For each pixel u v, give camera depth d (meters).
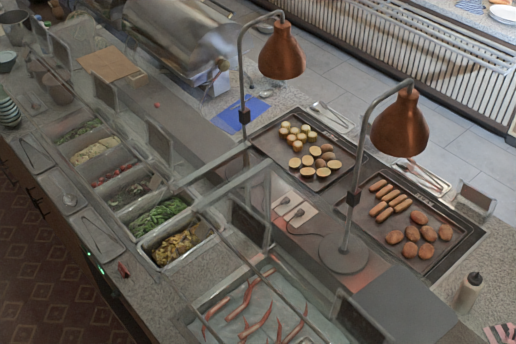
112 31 3.049
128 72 1.963
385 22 3.813
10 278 2.827
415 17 3.369
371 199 2.049
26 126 2.435
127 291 1.784
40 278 2.823
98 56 2.047
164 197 2.140
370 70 4.182
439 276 1.795
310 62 4.282
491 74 3.338
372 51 4.039
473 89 3.484
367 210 2.008
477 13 3.248
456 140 3.559
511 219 3.053
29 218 3.132
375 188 2.064
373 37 3.979
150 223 2.030
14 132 2.405
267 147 2.279
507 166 3.369
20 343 2.554
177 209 2.086
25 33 2.908
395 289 1.266
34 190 2.598
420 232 1.926
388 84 4.040
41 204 2.684
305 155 2.238
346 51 4.370
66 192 2.121
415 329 1.190
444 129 3.644
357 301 1.245
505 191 3.213
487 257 1.855
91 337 2.570
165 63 2.525
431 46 3.579
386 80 4.079
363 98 3.918
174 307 1.736
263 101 2.537
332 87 4.027
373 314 1.219
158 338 1.658
